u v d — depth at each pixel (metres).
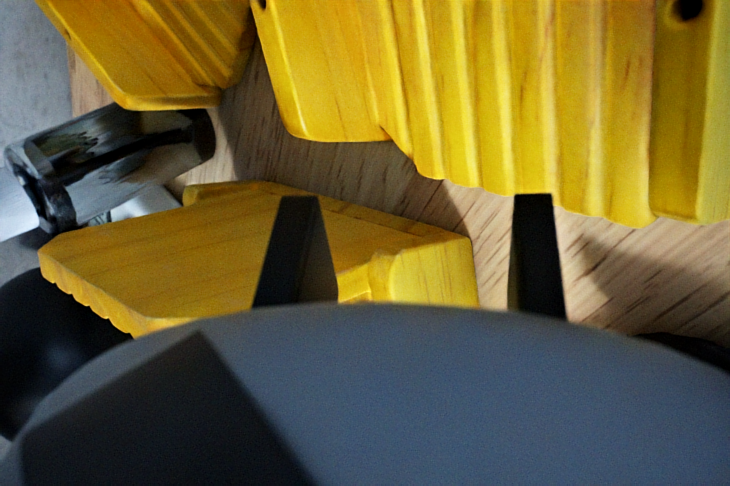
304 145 0.230
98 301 0.164
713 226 0.139
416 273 0.178
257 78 0.231
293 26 0.157
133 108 0.240
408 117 0.177
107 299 0.159
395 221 0.209
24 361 0.368
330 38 0.166
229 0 0.207
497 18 0.143
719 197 0.108
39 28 0.339
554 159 0.151
